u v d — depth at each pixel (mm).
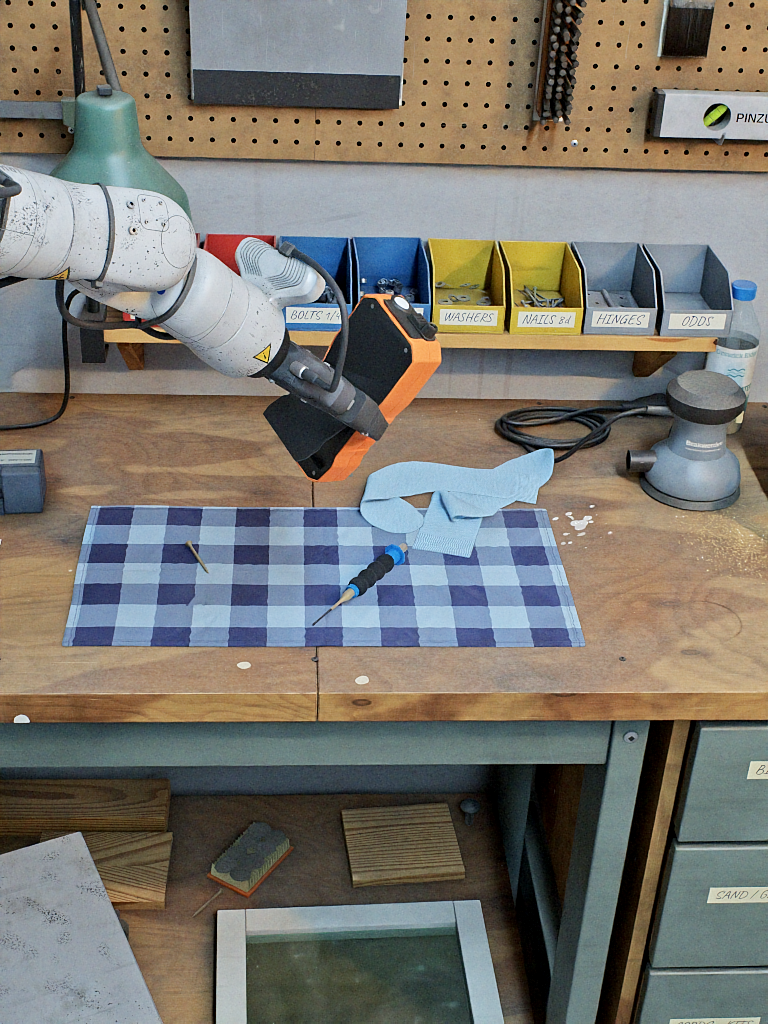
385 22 1613
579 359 1924
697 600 1550
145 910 2047
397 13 1606
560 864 2062
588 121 1726
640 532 1665
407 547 1585
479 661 1439
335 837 2189
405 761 1484
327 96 1669
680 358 1932
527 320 1721
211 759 1467
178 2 1625
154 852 2124
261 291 1147
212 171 1757
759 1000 1679
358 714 1402
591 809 1576
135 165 1253
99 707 1378
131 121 1245
